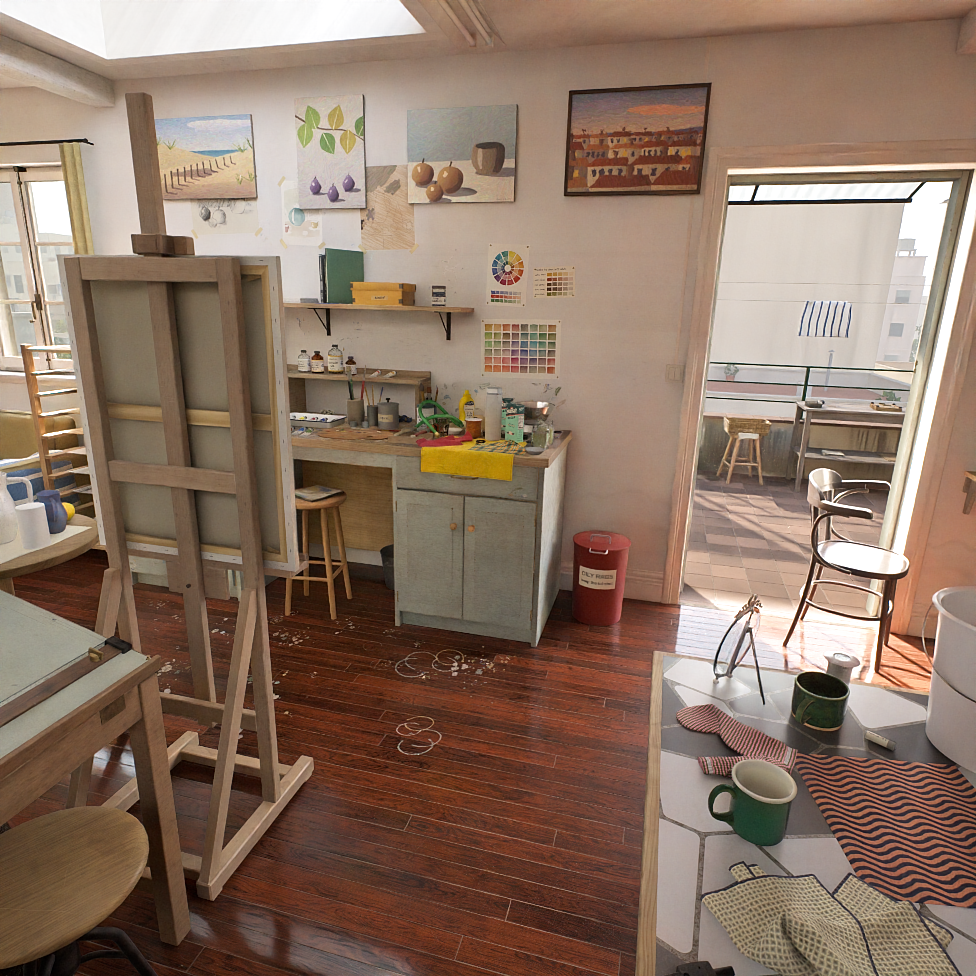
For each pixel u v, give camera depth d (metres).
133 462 1.763
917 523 3.065
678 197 2.981
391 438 2.955
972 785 1.090
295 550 1.756
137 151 1.533
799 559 4.157
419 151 3.205
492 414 3.003
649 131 2.915
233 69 3.334
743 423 6.059
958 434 2.937
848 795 1.060
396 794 2.075
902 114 2.686
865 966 0.768
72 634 1.398
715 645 3.055
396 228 3.355
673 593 3.467
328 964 1.536
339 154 3.311
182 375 1.720
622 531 3.466
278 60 3.194
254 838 1.843
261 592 1.760
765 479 6.147
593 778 2.168
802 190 3.932
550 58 2.968
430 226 3.308
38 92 3.683
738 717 1.259
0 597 1.442
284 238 3.528
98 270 1.618
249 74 3.345
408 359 3.526
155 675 1.408
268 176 3.461
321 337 3.625
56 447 3.992
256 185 3.484
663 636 3.127
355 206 3.360
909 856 0.943
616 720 2.478
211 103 3.438
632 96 2.897
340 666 2.797
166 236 1.575
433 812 2.005
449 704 2.550
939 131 2.669
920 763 1.140
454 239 3.294
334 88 3.253
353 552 3.914
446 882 1.764
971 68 2.590
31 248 4.041
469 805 2.037
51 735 1.149
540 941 1.605
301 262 3.540
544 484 2.789
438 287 3.215
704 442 6.371
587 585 3.171
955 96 2.626
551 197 3.122
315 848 1.862
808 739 1.199
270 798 1.937
